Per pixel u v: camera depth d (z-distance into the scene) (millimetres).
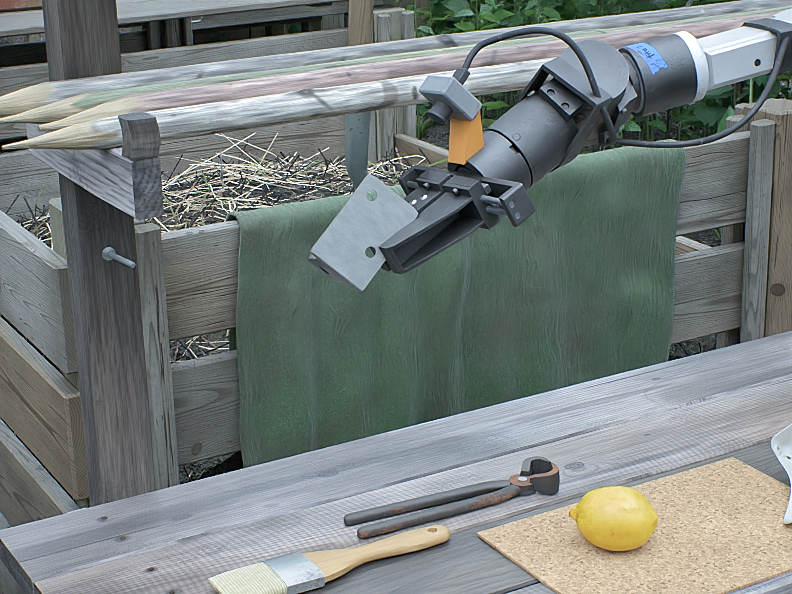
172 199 2472
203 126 1214
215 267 1747
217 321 1766
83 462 1704
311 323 1820
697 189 2067
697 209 2076
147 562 1334
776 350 1765
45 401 1743
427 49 1439
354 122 2209
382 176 2640
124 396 1426
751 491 1427
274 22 5812
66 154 1272
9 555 1365
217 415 1799
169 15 2767
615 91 1251
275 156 2956
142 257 1674
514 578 1295
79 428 1691
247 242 1747
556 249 1967
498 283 1932
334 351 1843
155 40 3889
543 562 1312
